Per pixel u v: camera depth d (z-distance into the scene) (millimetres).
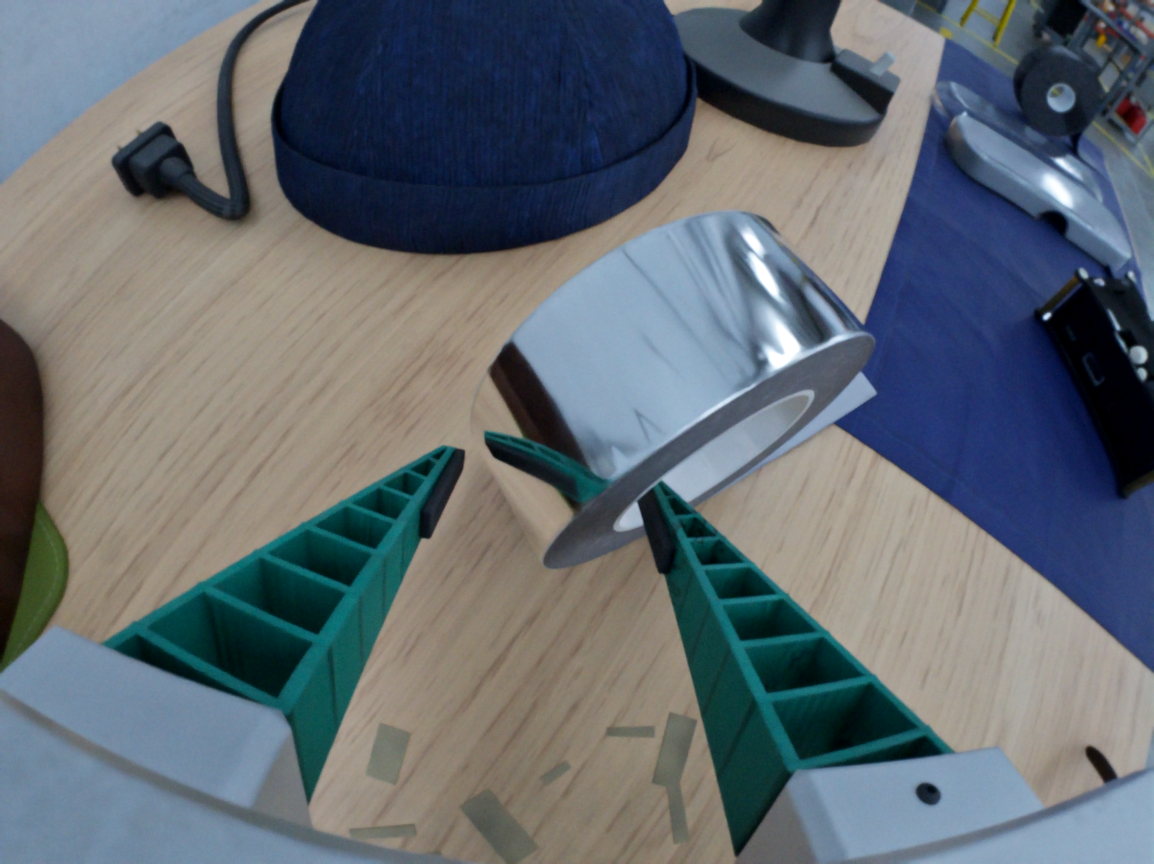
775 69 233
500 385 95
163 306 171
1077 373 194
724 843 116
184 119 225
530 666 134
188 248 184
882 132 265
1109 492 173
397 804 115
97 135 221
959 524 161
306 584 56
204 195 175
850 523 158
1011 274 223
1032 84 301
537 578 144
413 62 143
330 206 176
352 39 143
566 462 87
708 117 244
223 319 170
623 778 123
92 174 205
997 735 130
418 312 177
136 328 166
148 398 155
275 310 173
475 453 158
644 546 150
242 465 149
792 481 162
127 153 177
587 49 154
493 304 180
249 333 169
